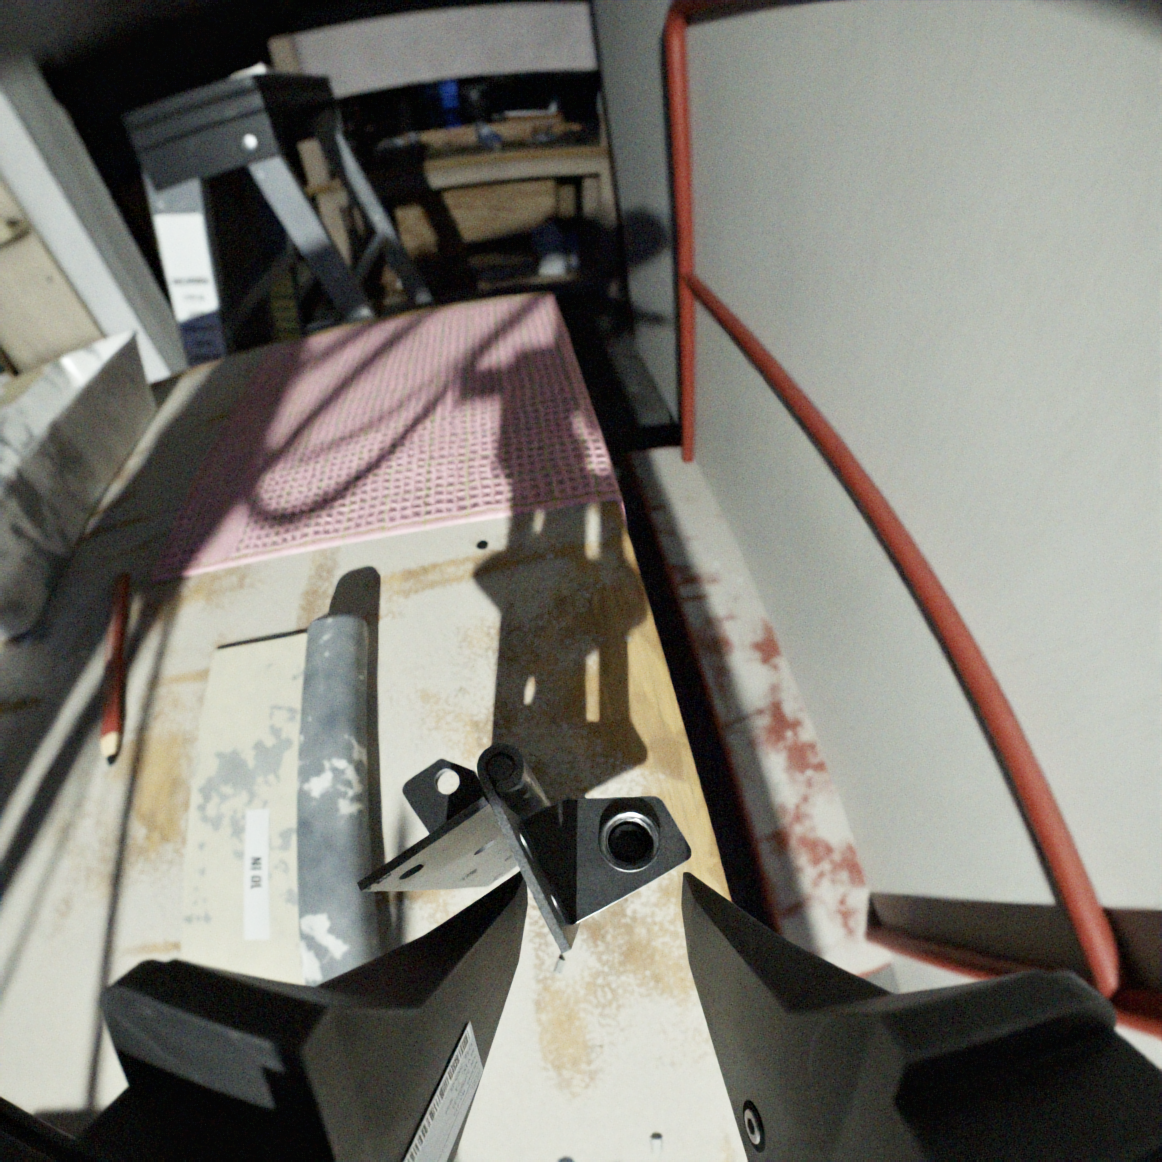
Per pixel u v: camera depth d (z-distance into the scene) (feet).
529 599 0.839
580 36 4.248
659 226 2.979
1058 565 0.829
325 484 1.011
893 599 1.584
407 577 0.868
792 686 2.835
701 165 1.979
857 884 2.138
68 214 1.516
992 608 1.078
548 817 0.348
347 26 3.599
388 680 0.747
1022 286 0.713
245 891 0.531
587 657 0.775
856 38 0.783
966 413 1.010
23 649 0.748
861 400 1.469
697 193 2.163
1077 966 0.774
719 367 2.779
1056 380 0.716
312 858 0.519
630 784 0.657
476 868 0.419
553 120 8.764
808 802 2.421
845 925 2.020
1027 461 0.856
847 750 2.213
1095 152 0.453
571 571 0.874
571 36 4.235
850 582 1.891
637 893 0.570
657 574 4.337
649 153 2.608
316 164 4.811
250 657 0.754
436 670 0.759
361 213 2.375
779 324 1.866
